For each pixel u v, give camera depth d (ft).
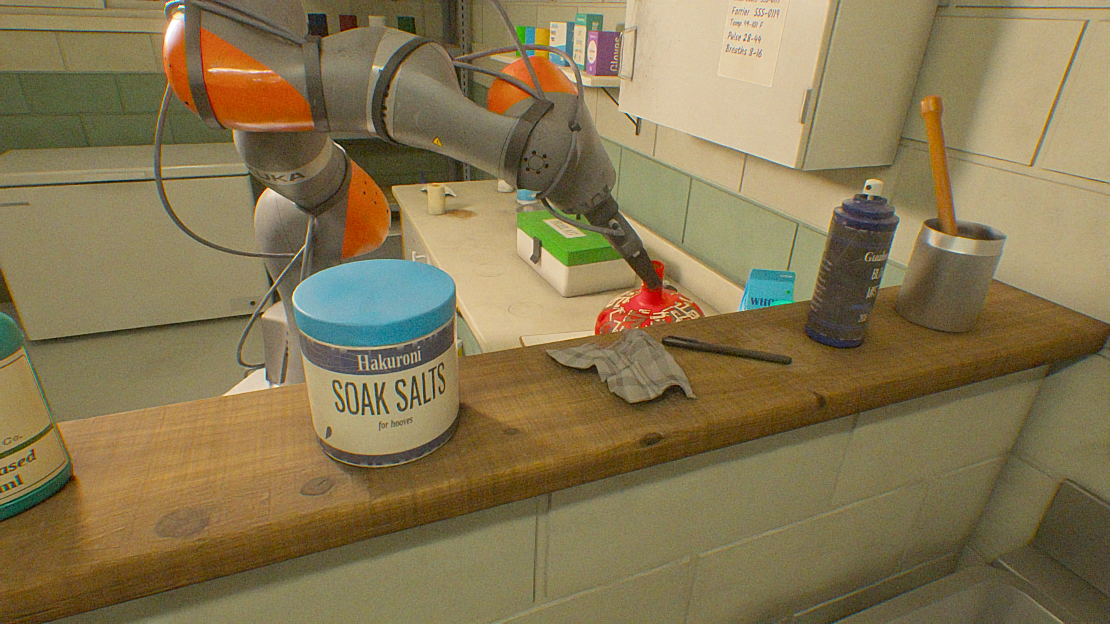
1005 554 2.904
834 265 2.196
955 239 2.316
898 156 3.413
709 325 2.424
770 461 2.302
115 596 1.342
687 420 1.849
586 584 2.196
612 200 2.830
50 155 9.656
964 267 2.329
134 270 9.753
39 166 9.034
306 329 1.468
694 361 2.166
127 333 10.221
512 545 1.967
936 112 2.452
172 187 9.464
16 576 1.268
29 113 10.053
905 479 2.751
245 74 2.280
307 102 2.375
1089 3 2.518
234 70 2.272
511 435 1.751
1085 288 2.662
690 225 5.381
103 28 9.911
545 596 2.148
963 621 2.814
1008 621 2.774
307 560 1.684
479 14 10.340
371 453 1.578
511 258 5.956
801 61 3.057
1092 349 2.580
